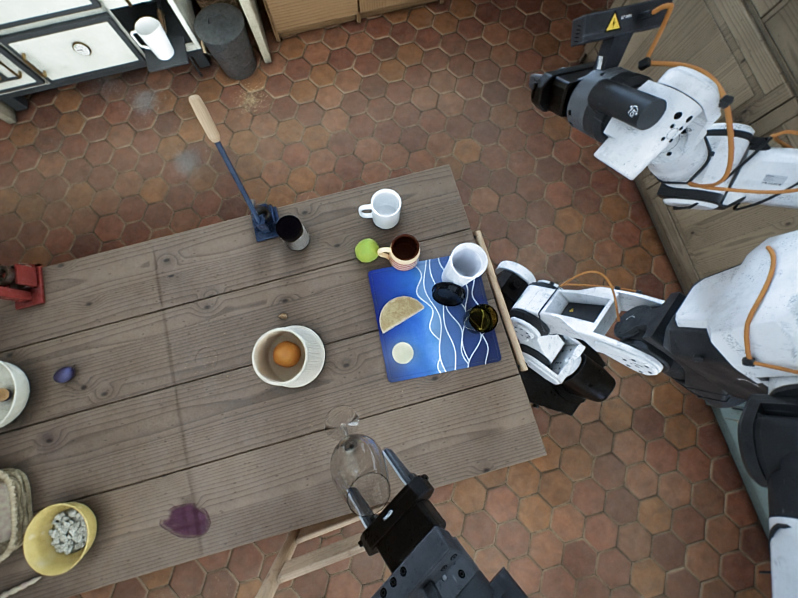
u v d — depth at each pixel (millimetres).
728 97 392
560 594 1475
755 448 409
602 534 1516
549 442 1586
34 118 1900
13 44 1550
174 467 863
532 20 2003
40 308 937
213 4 1723
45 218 1794
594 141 1860
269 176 1831
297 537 908
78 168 1845
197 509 846
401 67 1949
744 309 487
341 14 1903
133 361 911
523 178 1823
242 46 1765
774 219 1234
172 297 941
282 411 886
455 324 921
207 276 951
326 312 932
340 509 844
